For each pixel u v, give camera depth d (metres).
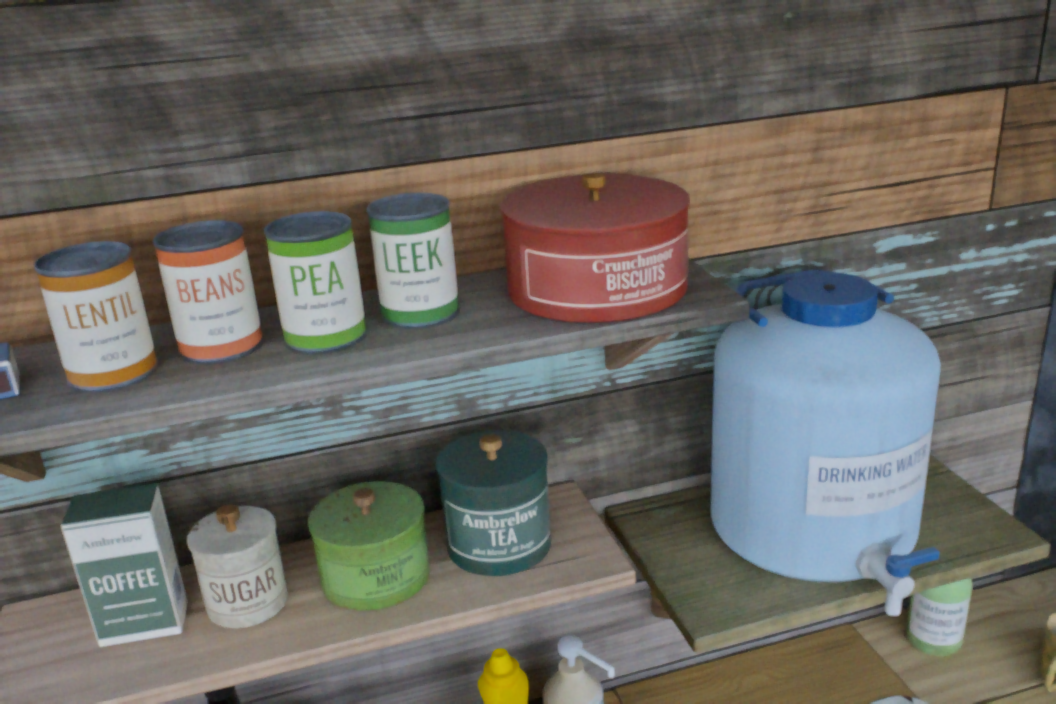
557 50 0.987
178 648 0.964
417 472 1.129
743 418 1.036
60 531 1.029
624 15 0.993
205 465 1.050
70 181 0.901
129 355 0.843
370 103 0.953
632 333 0.917
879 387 0.972
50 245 0.918
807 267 1.180
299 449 1.076
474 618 0.994
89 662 0.953
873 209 1.176
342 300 0.878
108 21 0.859
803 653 1.389
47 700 0.910
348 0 0.910
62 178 0.898
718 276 1.148
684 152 1.073
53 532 1.027
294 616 0.997
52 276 0.800
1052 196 1.249
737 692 1.330
